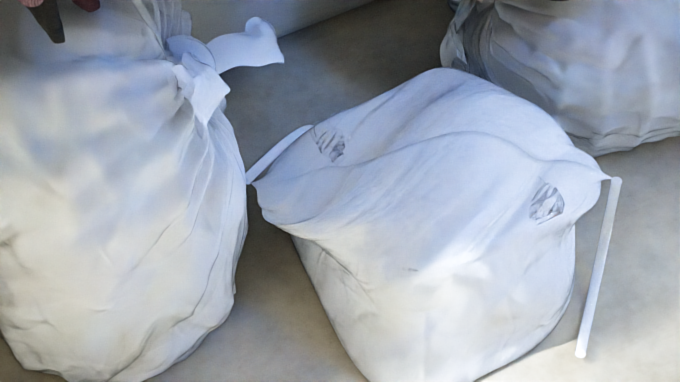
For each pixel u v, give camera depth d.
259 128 2.335
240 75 2.417
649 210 2.207
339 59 2.439
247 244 2.174
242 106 2.368
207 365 2.029
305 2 2.449
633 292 2.104
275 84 2.402
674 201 2.219
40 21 1.530
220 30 2.391
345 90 2.390
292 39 2.474
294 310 2.091
